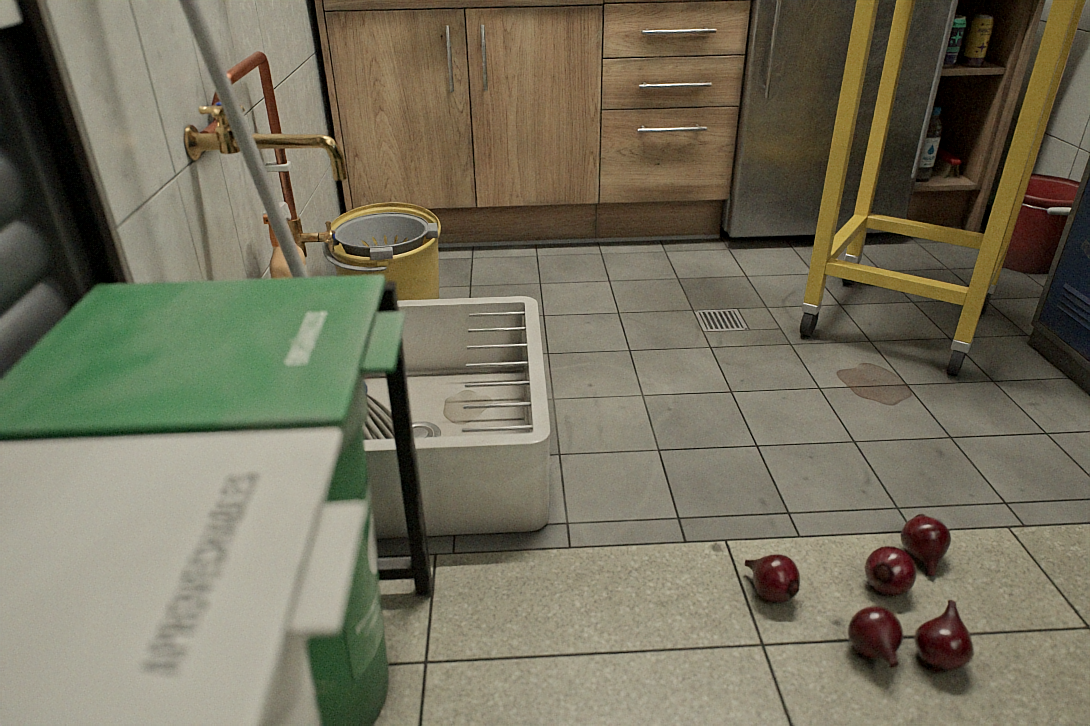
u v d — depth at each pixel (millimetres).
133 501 595
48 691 453
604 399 1733
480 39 2120
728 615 1213
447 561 1319
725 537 1359
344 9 2065
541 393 1393
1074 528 1365
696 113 2252
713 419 1661
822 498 1441
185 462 635
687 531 1373
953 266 2309
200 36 1033
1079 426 1620
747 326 2015
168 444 656
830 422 1646
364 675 1001
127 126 1052
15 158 839
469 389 1720
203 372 755
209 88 1351
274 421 685
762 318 2048
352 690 986
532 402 1369
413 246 1807
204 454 644
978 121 2405
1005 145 2622
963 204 2508
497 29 2109
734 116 2262
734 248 2448
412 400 1686
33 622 496
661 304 2125
